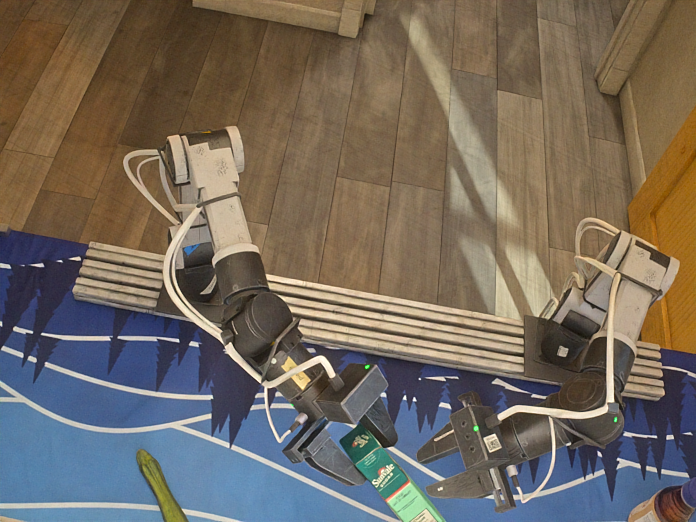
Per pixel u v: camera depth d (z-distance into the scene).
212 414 1.277
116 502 1.167
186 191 1.110
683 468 1.359
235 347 0.902
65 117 2.502
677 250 2.257
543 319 1.448
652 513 1.191
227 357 1.339
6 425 1.202
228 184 0.962
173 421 1.258
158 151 1.040
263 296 0.894
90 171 2.396
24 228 2.240
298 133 2.624
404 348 1.372
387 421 0.953
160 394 1.280
